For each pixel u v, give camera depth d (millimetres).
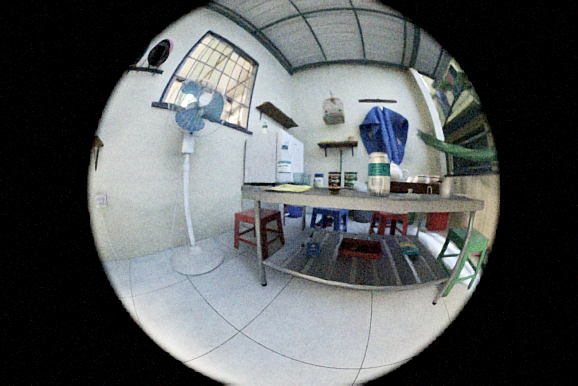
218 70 747
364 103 1488
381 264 373
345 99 1614
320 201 313
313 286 479
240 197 1241
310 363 98
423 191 338
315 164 1921
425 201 191
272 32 885
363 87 1444
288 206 2043
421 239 698
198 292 327
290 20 624
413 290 272
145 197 425
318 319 288
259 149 1130
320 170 1891
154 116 389
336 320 271
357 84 1479
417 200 202
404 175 1329
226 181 1078
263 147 1107
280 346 170
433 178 325
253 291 428
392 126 1331
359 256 449
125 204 268
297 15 483
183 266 424
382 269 342
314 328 247
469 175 347
